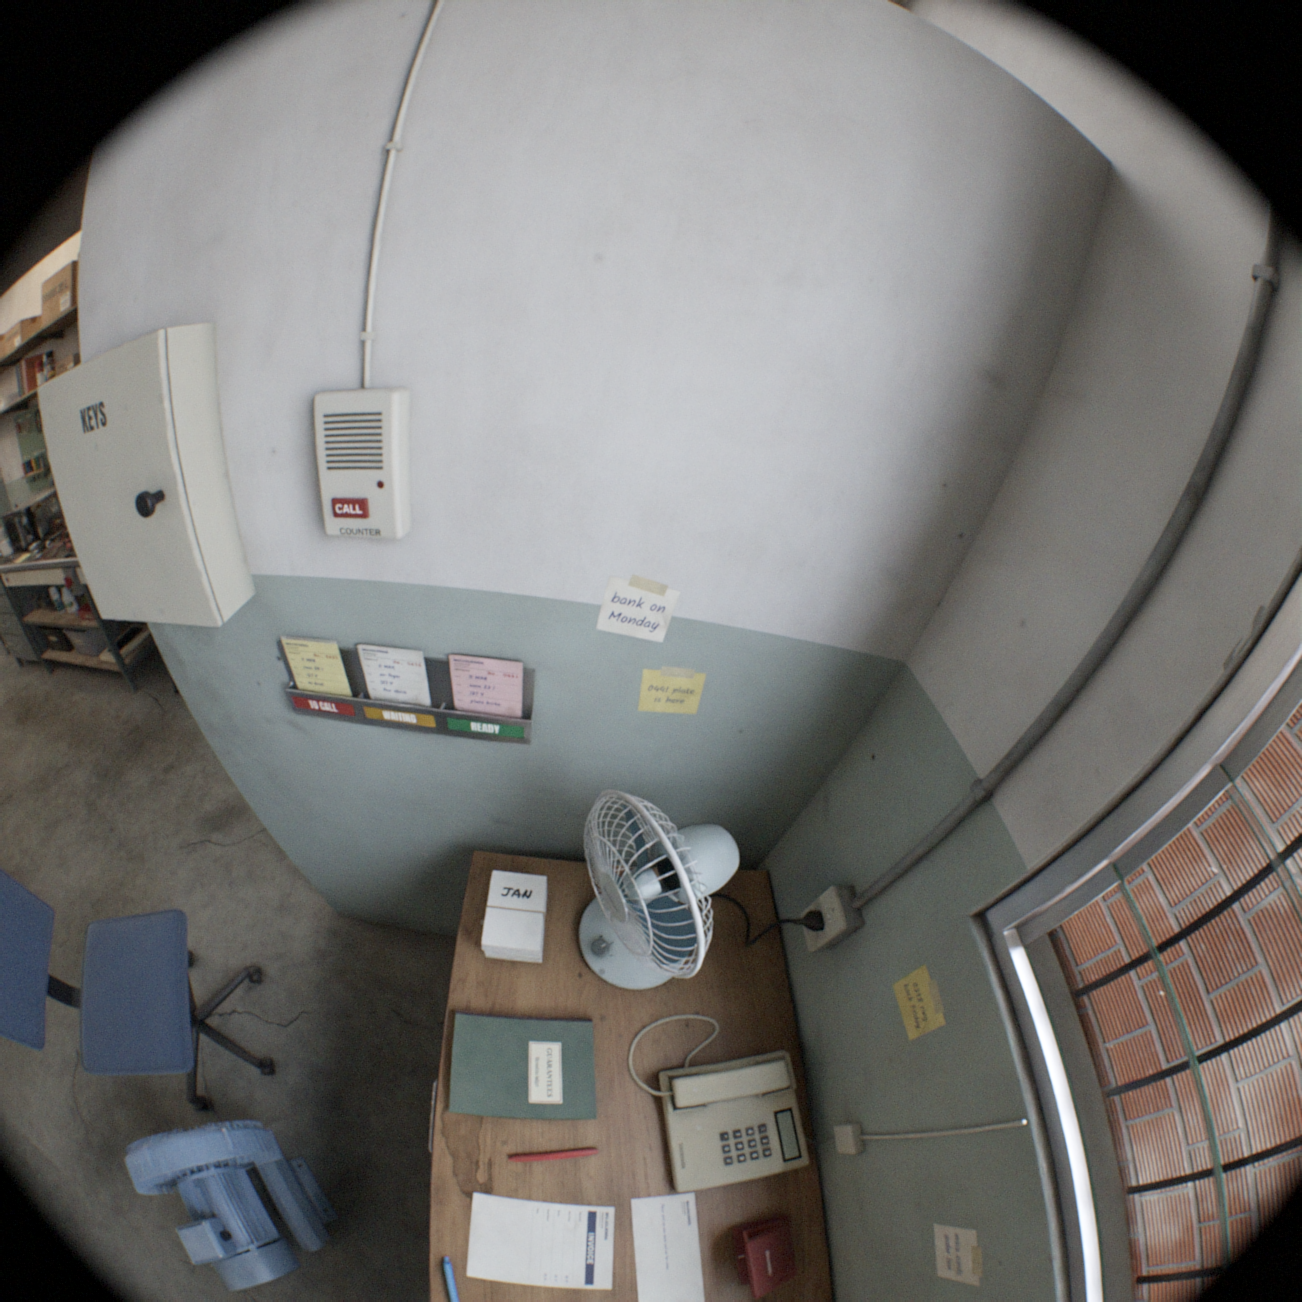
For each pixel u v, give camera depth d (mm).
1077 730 317
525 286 279
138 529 279
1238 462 126
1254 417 96
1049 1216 146
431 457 383
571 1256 338
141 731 1388
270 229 169
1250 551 134
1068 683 319
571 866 850
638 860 526
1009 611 413
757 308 303
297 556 432
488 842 880
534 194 216
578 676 594
